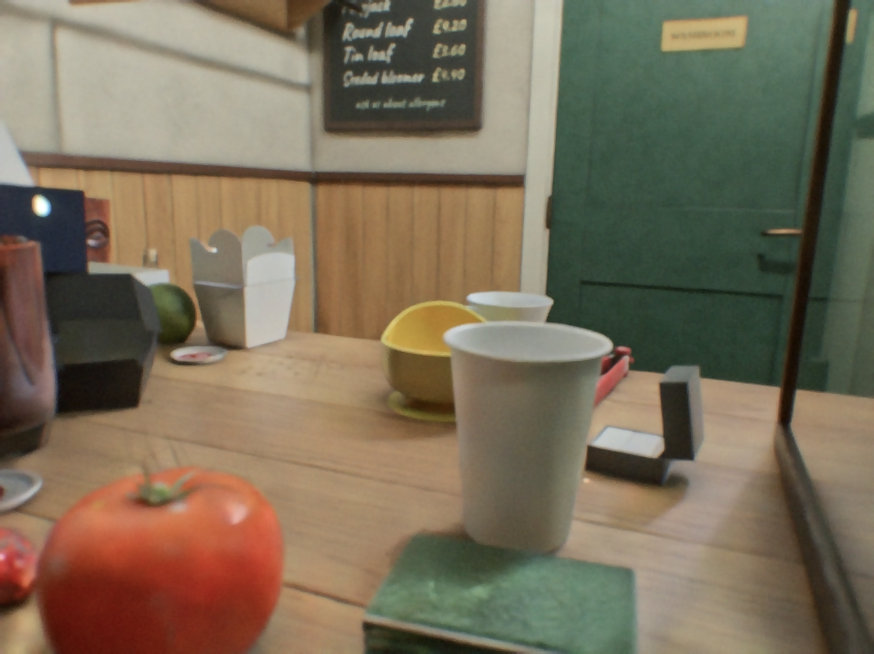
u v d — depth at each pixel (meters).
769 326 1.946
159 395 0.602
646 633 0.291
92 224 0.940
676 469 0.468
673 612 0.306
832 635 0.276
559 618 0.264
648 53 1.930
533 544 0.349
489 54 2.088
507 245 2.174
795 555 0.358
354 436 0.514
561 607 0.271
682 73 1.907
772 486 0.444
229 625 0.233
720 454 0.497
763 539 0.374
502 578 0.290
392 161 2.275
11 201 0.516
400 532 0.372
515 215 2.146
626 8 1.929
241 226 2.057
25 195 0.522
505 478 0.338
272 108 2.154
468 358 0.333
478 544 0.318
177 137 1.785
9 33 1.338
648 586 0.326
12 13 1.340
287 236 2.290
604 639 0.252
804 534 0.356
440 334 0.649
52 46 1.427
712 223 1.945
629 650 0.247
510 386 0.322
